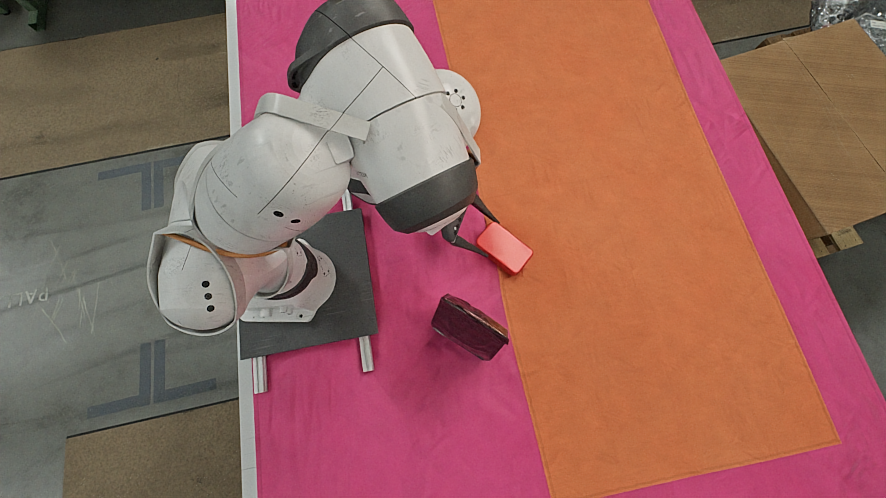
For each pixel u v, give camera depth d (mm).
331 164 316
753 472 749
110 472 1549
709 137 964
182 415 1609
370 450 764
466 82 420
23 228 1859
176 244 459
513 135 967
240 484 1534
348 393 795
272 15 1084
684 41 1050
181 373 1662
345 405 788
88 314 1738
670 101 994
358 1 298
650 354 813
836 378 798
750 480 745
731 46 2147
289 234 365
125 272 1793
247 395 798
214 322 470
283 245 459
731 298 846
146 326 1721
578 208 910
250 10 1090
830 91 1256
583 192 921
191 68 2119
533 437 769
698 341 820
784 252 877
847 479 745
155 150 1977
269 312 764
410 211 327
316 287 770
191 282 448
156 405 1626
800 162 1184
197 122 2019
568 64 1029
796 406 782
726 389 792
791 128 1219
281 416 783
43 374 1664
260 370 790
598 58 1034
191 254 454
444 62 1034
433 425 777
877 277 1766
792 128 1219
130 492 1529
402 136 309
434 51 1045
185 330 491
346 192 904
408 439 770
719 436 767
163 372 1663
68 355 1687
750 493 739
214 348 1692
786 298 846
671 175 933
